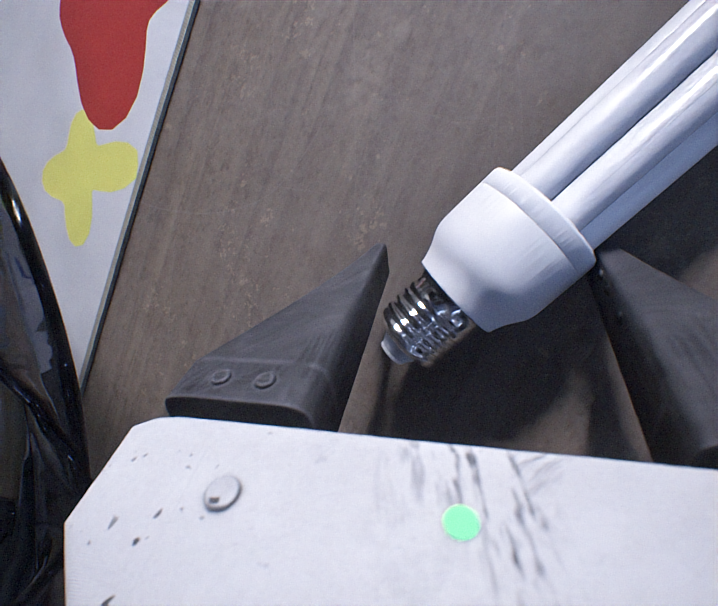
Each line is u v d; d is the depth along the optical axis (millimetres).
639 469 56
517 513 53
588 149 106
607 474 56
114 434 230
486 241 109
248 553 55
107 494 67
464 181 151
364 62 166
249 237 190
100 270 228
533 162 119
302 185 178
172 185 209
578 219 106
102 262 227
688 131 99
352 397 170
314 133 175
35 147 251
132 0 215
